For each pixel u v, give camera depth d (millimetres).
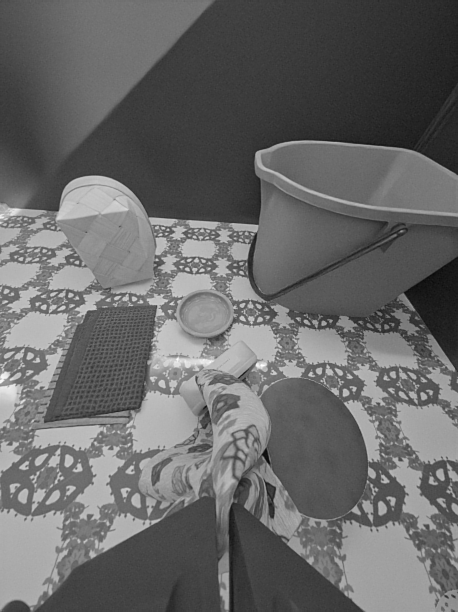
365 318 462
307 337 422
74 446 288
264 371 372
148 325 402
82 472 272
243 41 372
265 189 330
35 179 584
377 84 410
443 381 379
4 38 377
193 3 341
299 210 290
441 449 311
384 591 224
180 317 404
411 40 364
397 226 251
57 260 521
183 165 542
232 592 58
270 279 435
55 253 537
